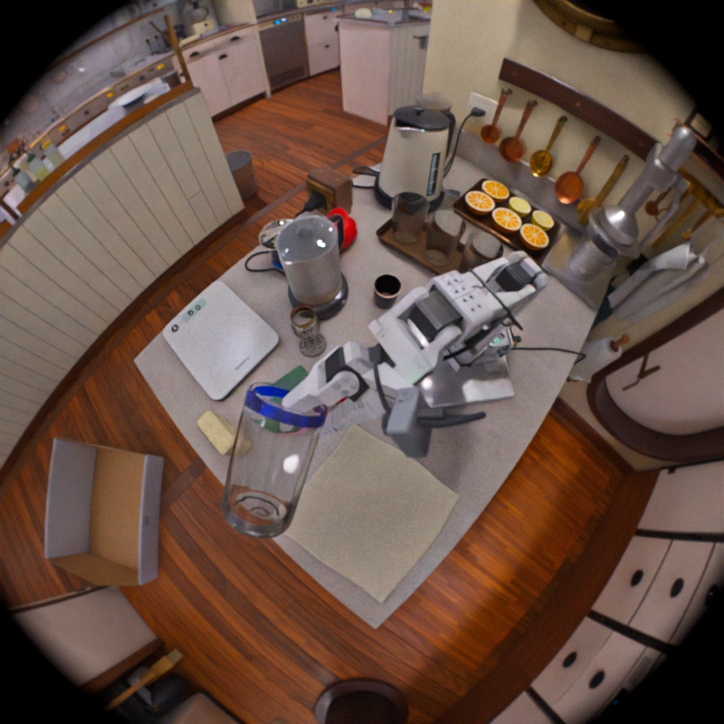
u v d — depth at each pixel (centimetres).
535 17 32.8
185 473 125.6
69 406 137.4
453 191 65.7
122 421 134.3
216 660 92.8
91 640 64.7
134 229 123.1
